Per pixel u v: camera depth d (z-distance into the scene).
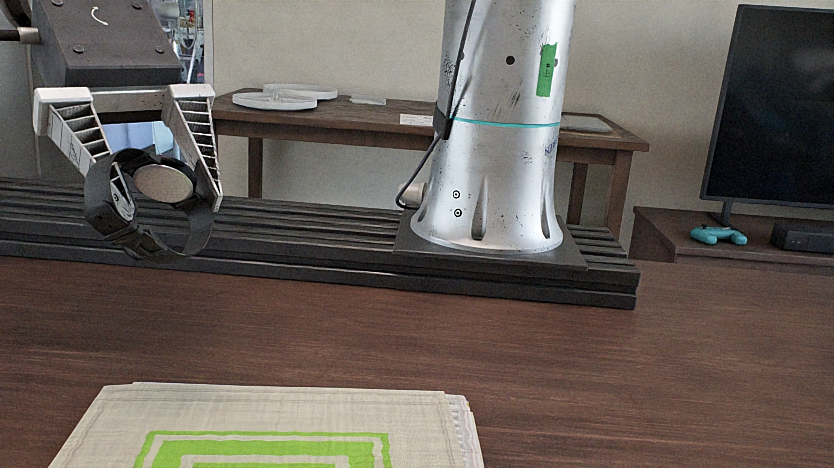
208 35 2.392
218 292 0.660
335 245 0.689
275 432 0.431
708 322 0.676
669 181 2.470
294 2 2.350
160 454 0.403
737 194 2.169
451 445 0.431
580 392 0.527
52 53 0.459
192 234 0.456
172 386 0.477
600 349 0.600
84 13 0.475
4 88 2.815
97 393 0.479
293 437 0.427
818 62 2.051
